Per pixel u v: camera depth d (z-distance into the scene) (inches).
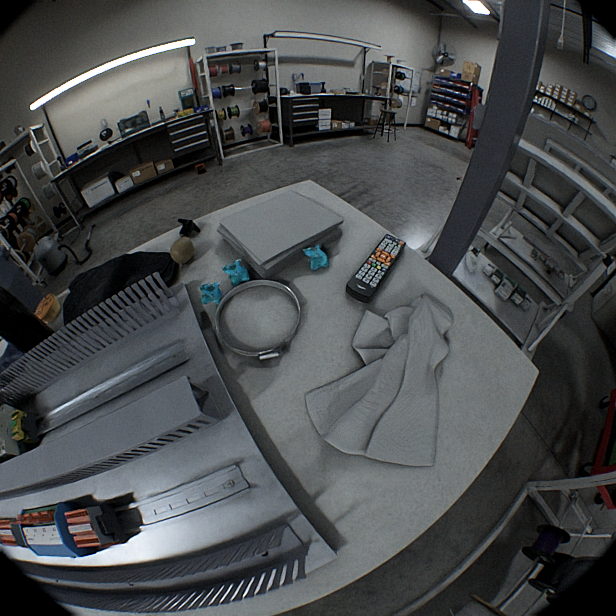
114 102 73.05
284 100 113.31
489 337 11.40
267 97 122.67
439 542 20.95
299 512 6.34
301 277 14.65
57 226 93.90
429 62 147.59
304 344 11.78
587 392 31.52
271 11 73.35
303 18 84.28
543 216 36.29
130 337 11.06
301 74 120.43
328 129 140.85
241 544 5.15
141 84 75.31
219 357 11.30
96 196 87.92
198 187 101.42
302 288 14.09
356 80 141.60
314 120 128.46
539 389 36.89
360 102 157.55
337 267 15.15
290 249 14.25
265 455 8.34
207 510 6.14
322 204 20.21
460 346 11.23
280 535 4.95
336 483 7.50
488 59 102.35
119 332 11.34
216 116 106.19
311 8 78.79
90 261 70.86
